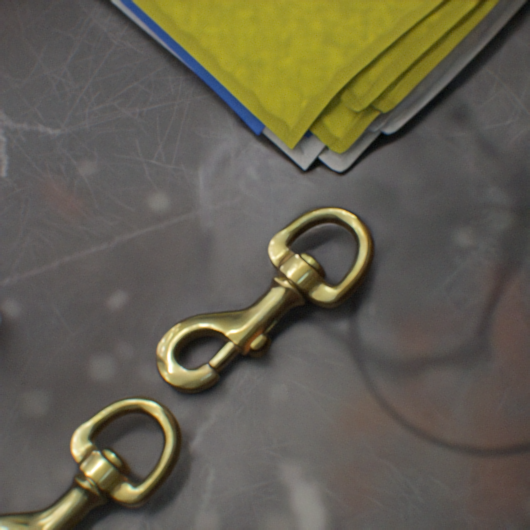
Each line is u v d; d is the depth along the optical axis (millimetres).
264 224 430
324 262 423
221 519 394
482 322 412
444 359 408
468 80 445
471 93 443
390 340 412
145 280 425
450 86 445
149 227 432
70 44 462
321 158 434
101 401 410
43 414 410
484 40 443
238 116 446
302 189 434
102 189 439
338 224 419
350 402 405
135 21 457
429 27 433
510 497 390
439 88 438
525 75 445
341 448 400
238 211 432
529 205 426
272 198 433
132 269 427
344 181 433
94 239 432
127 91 453
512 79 444
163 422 395
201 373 405
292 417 404
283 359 412
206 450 402
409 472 395
